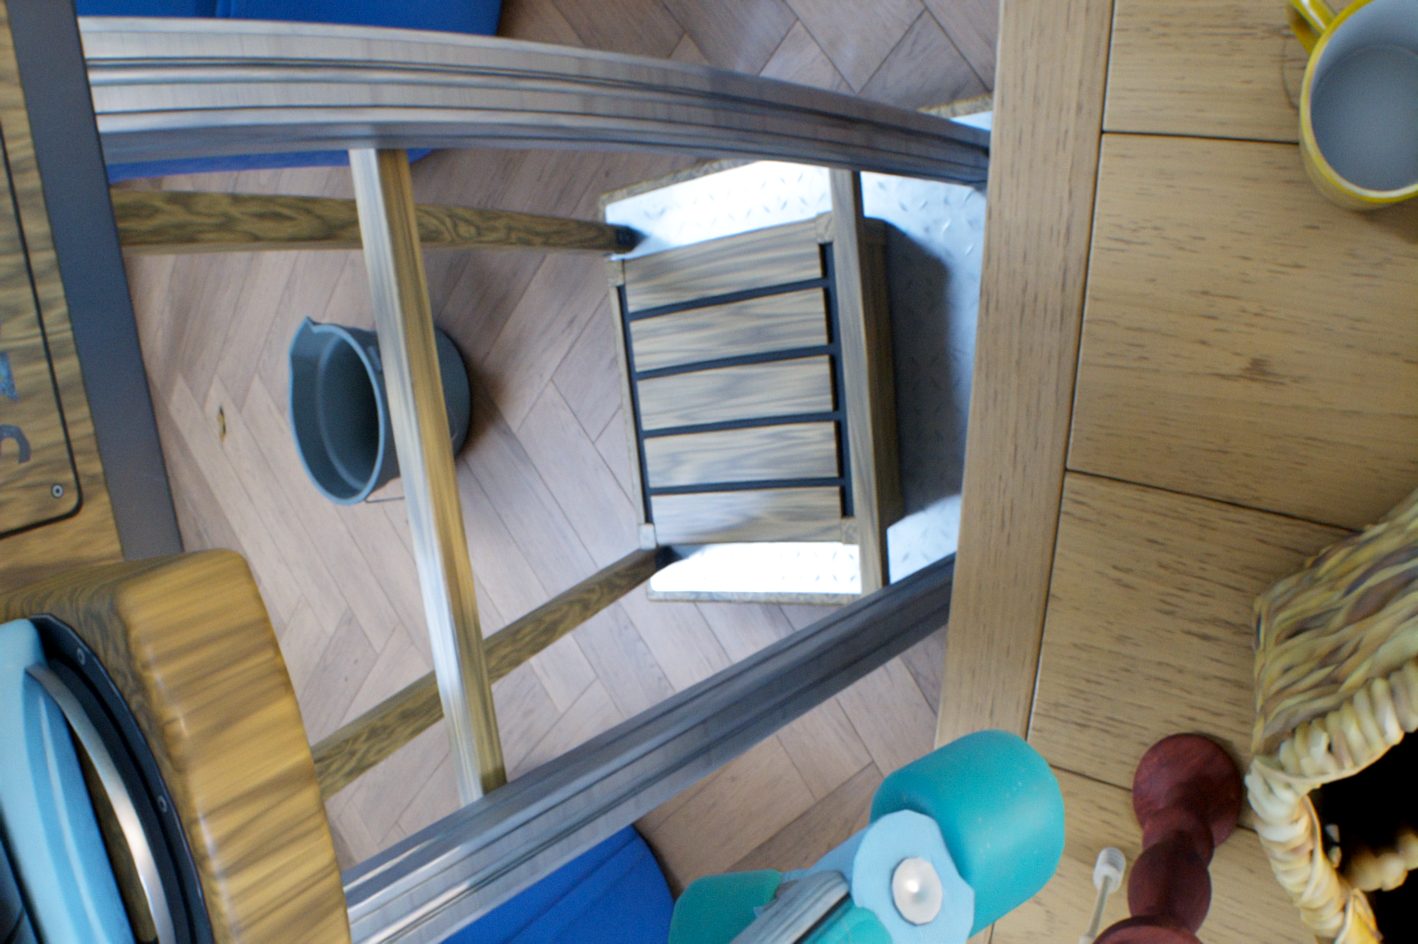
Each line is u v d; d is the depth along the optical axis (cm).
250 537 241.9
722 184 119.3
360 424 187.4
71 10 32.3
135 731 27.1
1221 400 49.7
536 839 64.6
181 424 244.6
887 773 156.5
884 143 79.7
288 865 30.0
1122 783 61.5
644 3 131.5
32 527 35.1
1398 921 43.3
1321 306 44.8
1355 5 33.2
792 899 10.5
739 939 10.4
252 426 225.4
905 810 10.8
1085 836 64.4
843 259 89.5
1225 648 54.4
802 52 121.6
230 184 200.1
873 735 155.6
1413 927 41.9
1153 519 54.5
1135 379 52.3
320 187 184.1
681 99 62.5
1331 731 31.3
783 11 120.7
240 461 233.4
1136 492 54.6
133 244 60.4
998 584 62.2
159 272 227.9
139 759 27.6
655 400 120.2
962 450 114.2
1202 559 53.5
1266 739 34.8
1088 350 53.3
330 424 181.6
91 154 34.1
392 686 226.4
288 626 244.8
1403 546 40.1
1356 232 42.5
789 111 71.0
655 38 132.8
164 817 27.8
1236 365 48.6
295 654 247.2
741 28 125.0
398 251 54.6
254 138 43.9
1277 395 47.8
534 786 66.7
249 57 40.9
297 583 235.9
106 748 27.4
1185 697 57.0
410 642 216.8
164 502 39.4
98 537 37.2
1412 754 39.3
